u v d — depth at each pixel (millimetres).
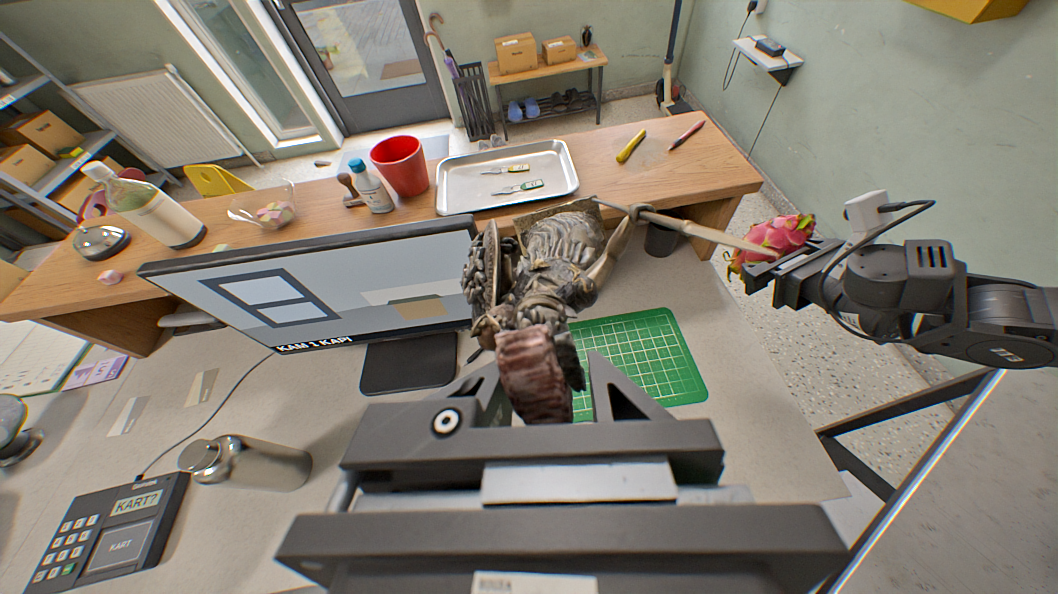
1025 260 999
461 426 81
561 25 2353
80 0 1958
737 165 675
